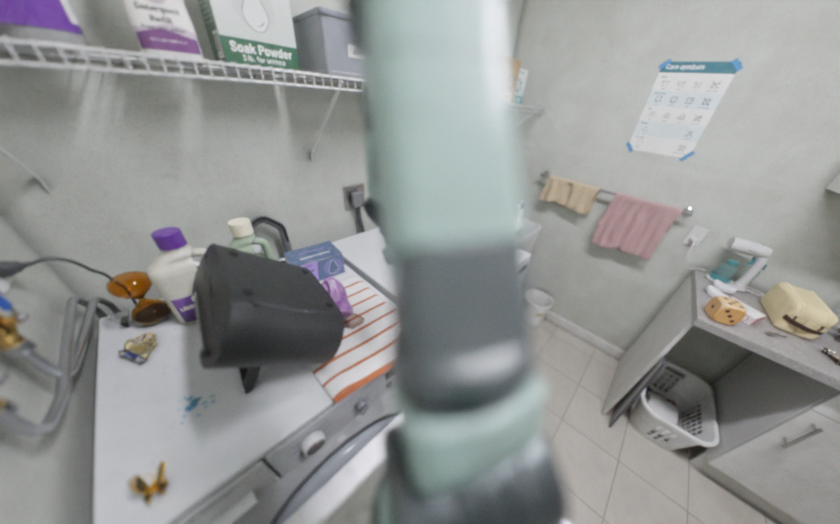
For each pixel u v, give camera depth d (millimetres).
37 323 490
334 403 549
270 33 628
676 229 1398
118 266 725
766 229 1156
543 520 150
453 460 125
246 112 792
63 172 578
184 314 646
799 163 1019
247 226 719
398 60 109
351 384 567
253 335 411
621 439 1425
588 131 1511
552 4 1382
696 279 1277
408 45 109
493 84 122
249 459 437
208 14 555
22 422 320
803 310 922
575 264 1884
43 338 486
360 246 1109
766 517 1150
